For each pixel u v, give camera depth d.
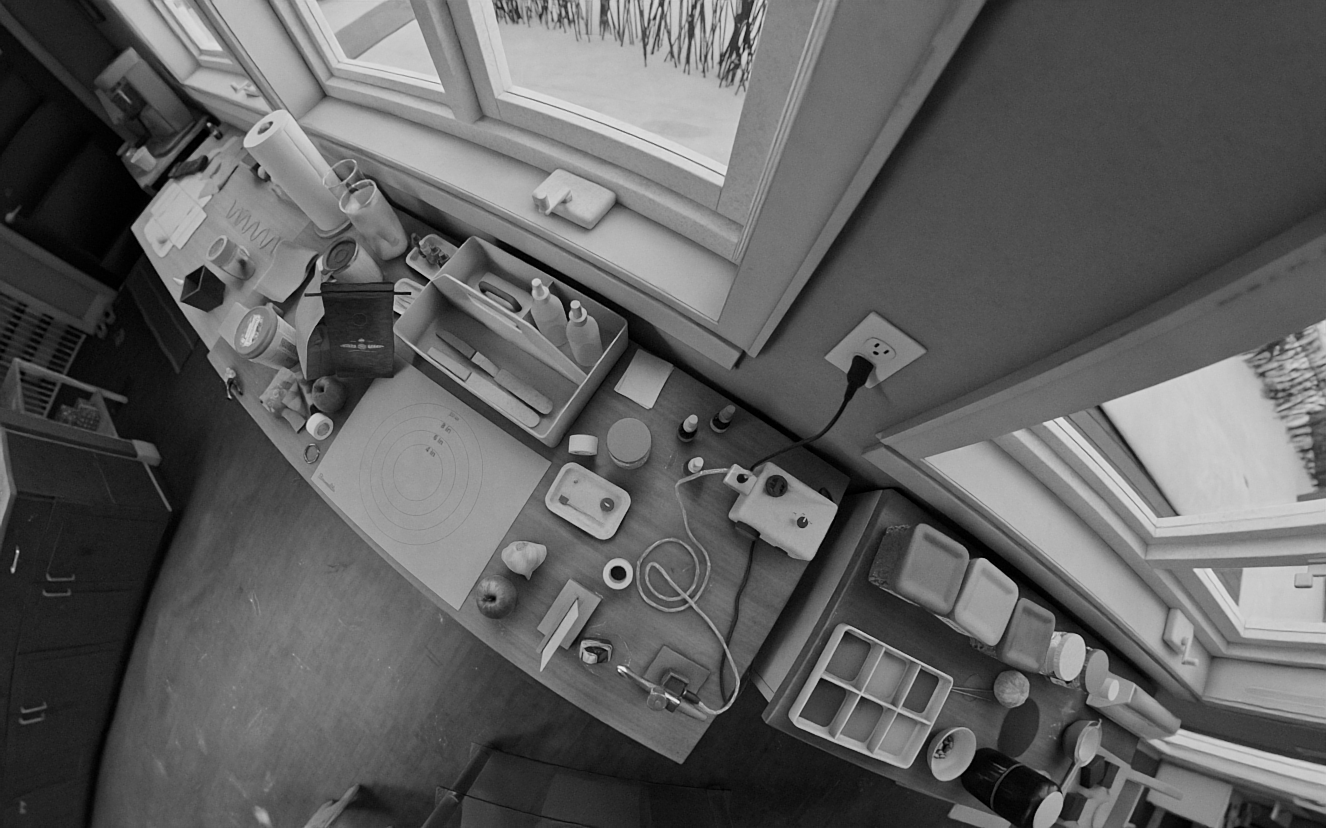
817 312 0.409
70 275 1.179
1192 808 0.760
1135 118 0.100
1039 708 0.523
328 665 1.221
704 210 0.544
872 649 0.550
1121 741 0.491
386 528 0.621
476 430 0.670
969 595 0.490
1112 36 0.080
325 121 0.648
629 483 0.662
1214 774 0.750
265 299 0.719
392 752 1.158
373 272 0.695
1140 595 0.471
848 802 1.181
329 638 1.249
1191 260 0.121
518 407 0.673
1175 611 0.445
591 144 0.539
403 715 1.202
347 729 1.162
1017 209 0.189
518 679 1.272
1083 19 0.084
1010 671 0.521
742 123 0.387
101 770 0.832
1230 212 0.087
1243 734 0.359
